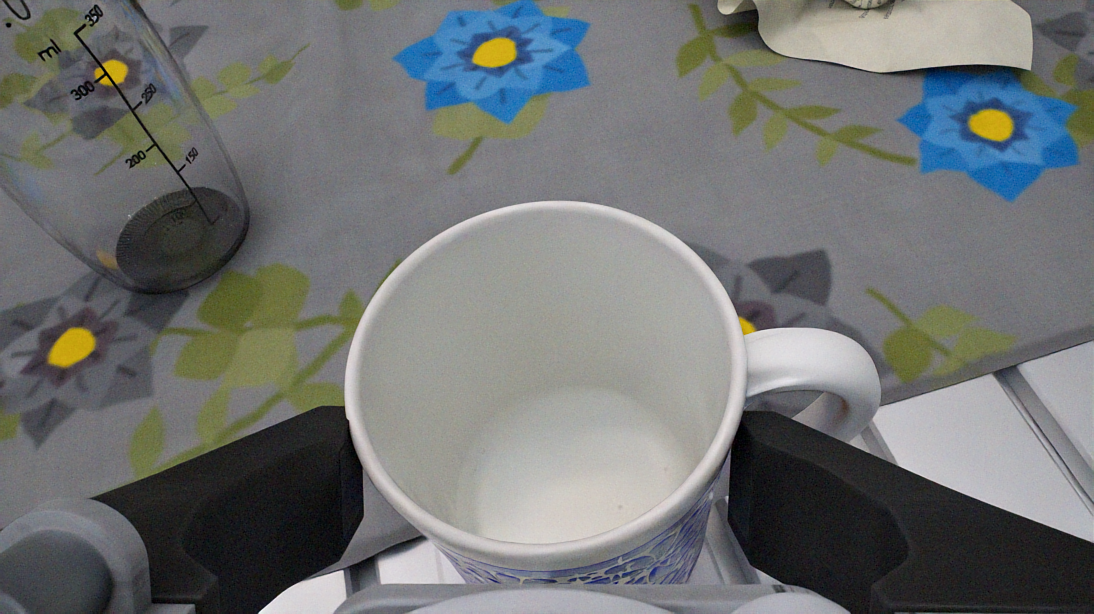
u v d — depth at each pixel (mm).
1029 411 254
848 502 127
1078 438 237
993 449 238
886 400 250
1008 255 276
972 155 303
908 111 320
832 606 68
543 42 373
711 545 243
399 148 342
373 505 245
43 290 319
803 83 337
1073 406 243
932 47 326
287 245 307
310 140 333
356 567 249
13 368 298
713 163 316
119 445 273
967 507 118
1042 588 95
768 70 344
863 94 329
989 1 322
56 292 317
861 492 124
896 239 285
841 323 268
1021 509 227
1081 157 297
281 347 287
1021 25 319
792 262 285
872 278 277
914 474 131
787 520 143
